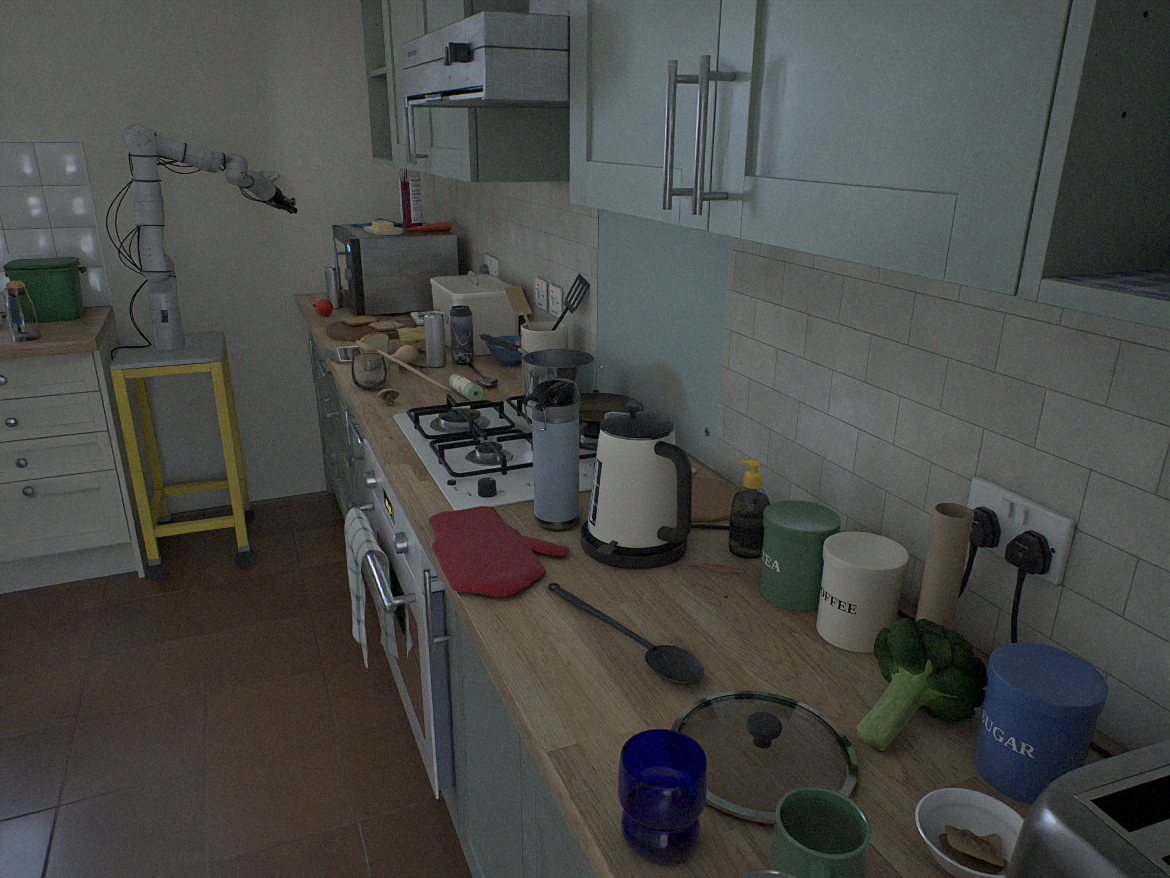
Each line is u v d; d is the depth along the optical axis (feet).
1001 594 3.554
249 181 9.774
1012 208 2.053
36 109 9.727
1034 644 3.017
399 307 10.160
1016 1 1.970
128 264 10.609
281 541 11.040
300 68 10.656
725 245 5.150
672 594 4.137
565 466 4.631
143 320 10.884
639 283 6.288
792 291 4.594
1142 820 2.160
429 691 5.312
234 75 10.396
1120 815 2.116
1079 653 3.245
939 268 2.287
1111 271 2.097
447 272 10.253
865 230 2.530
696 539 4.695
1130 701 3.076
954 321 3.593
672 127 3.250
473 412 6.443
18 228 10.018
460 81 4.628
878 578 3.539
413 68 5.584
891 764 3.037
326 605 9.571
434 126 7.183
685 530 4.194
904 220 2.381
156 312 9.587
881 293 3.972
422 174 11.669
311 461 12.373
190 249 10.831
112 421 9.440
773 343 4.820
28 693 8.048
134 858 6.245
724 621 3.913
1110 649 3.122
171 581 10.048
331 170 11.189
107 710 7.823
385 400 6.962
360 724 7.667
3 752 7.289
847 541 3.772
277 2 10.325
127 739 7.456
